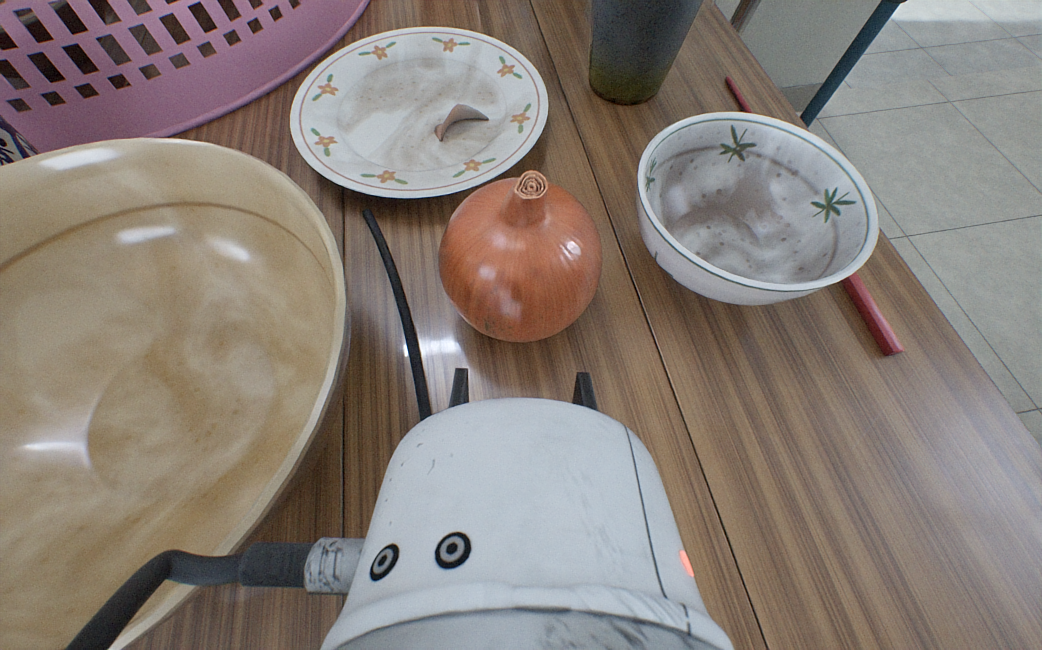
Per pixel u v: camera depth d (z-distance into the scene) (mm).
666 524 92
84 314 208
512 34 369
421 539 81
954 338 236
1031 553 188
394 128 302
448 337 235
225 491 179
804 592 181
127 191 199
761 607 178
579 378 138
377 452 207
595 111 323
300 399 192
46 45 250
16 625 140
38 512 172
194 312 222
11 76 301
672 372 226
